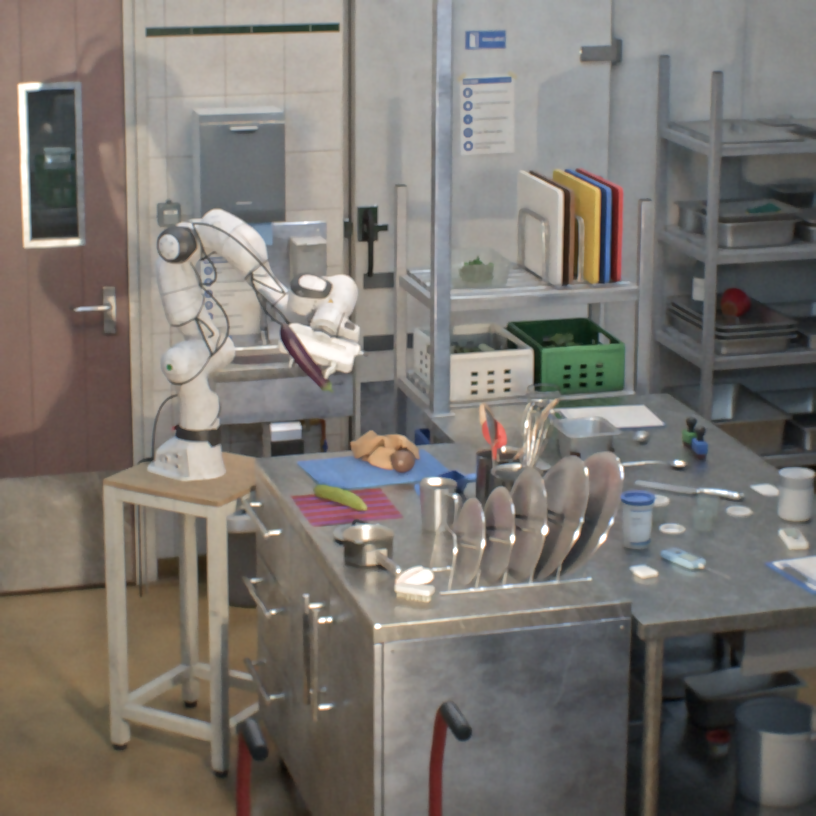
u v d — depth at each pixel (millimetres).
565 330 7175
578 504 4962
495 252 8281
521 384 6776
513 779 4923
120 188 7217
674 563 5288
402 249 6979
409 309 8239
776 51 8501
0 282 7178
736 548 5394
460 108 8119
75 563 7454
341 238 7456
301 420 7493
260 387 7097
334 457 5959
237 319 7403
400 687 4797
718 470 6019
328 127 7361
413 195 8145
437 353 6496
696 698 5808
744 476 5966
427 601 4889
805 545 5376
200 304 6014
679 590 5108
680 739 5738
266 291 5902
